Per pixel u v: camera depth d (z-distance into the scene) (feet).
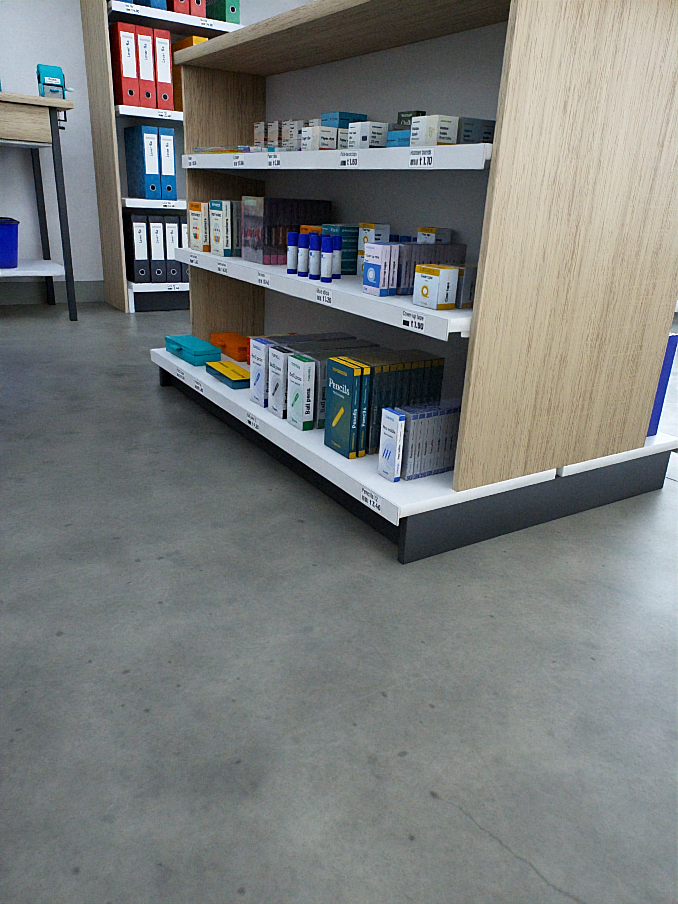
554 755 2.688
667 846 2.346
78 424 6.026
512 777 2.576
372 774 2.555
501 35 4.331
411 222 5.307
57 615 3.391
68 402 6.602
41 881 2.131
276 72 6.549
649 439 5.110
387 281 4.302
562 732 2.804
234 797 2.435
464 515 4.141
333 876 2.178
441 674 3.099
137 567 3.839
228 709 2.834
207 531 4.272
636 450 4.890
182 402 6.774
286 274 5.210
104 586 3.647
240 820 2.350
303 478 5.089
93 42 10.356
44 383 7.168
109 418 6.216
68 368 7.777
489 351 3.800
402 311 3.952
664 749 2.751
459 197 4.836
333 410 4.511
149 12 10.017
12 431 5.786
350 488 4.201
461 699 2.953
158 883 2.135
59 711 2.789
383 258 4.232
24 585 3.627
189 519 4.414
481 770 2.599
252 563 3.932
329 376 4.488
